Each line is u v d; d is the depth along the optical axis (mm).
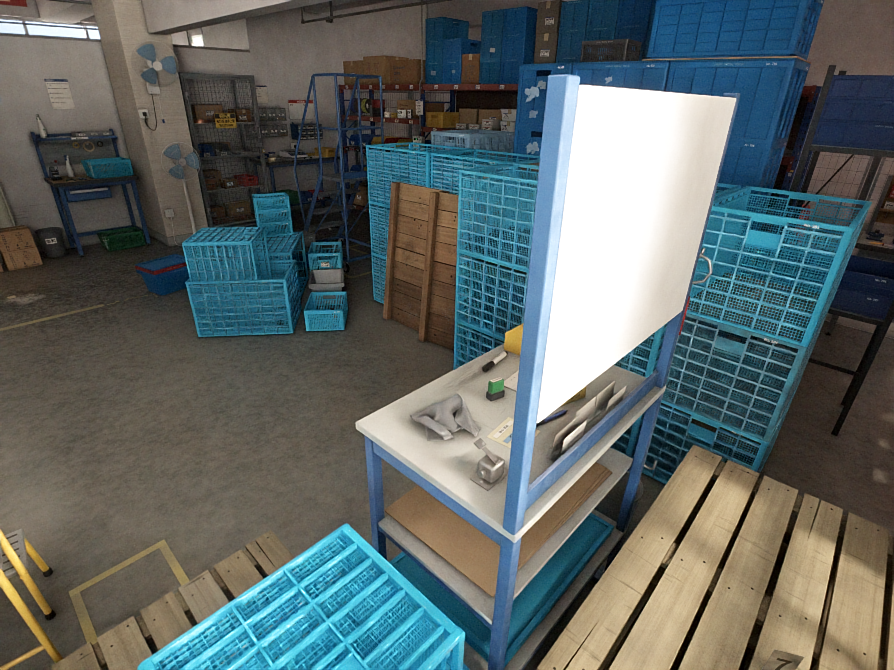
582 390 1323
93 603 1701
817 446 2589
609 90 640
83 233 5591
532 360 741
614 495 2087
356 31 7350
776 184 4125
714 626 1155
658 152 825
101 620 1647
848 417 2839
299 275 4758
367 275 4931
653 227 922
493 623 1061
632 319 1003
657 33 2576
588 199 694
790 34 2203
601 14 4166
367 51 7597
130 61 4857
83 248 5601
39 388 2936
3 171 4954
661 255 1008
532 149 3319
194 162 5342
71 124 5241
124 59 4845
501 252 2526
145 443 2499
